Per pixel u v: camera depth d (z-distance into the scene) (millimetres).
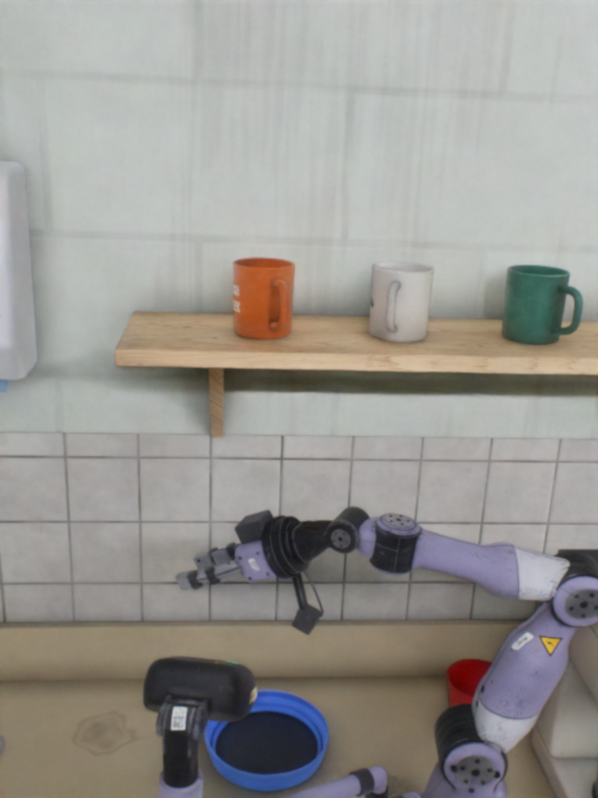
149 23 1092
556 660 905
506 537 1375
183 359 1033
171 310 1216
